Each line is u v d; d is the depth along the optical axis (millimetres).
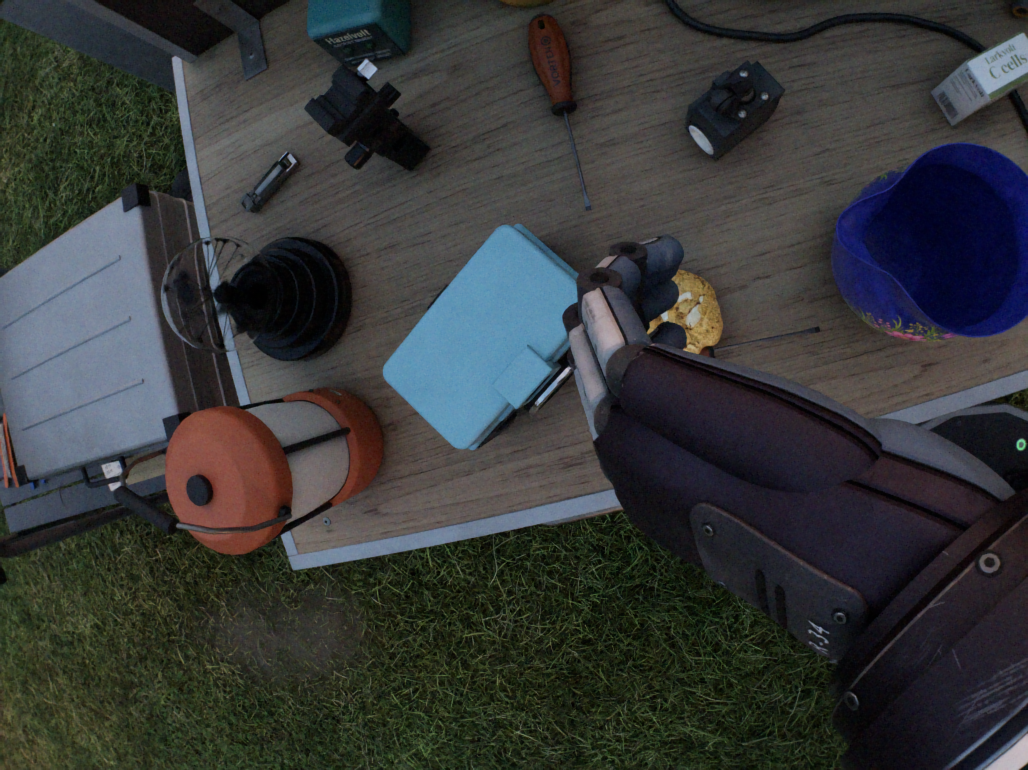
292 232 427
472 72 387
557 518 403
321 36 348
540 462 403
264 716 1399
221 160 436
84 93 1348
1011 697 53
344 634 1309
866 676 73
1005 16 301
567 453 398
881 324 284
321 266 402
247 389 448
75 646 1555
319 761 1381
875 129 334
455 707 1268
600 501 395
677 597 1132
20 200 1449
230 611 1384
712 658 1115
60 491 1104
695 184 364
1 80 1430
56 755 1699
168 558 1416
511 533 1196
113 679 1545
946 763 56
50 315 611
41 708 1664
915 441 86
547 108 379
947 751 56
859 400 354
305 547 450
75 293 597
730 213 361
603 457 132
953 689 59
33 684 1670
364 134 324
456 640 1240
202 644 1424
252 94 425
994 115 313
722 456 102
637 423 120
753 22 343
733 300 366
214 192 440
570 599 1183
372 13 336
